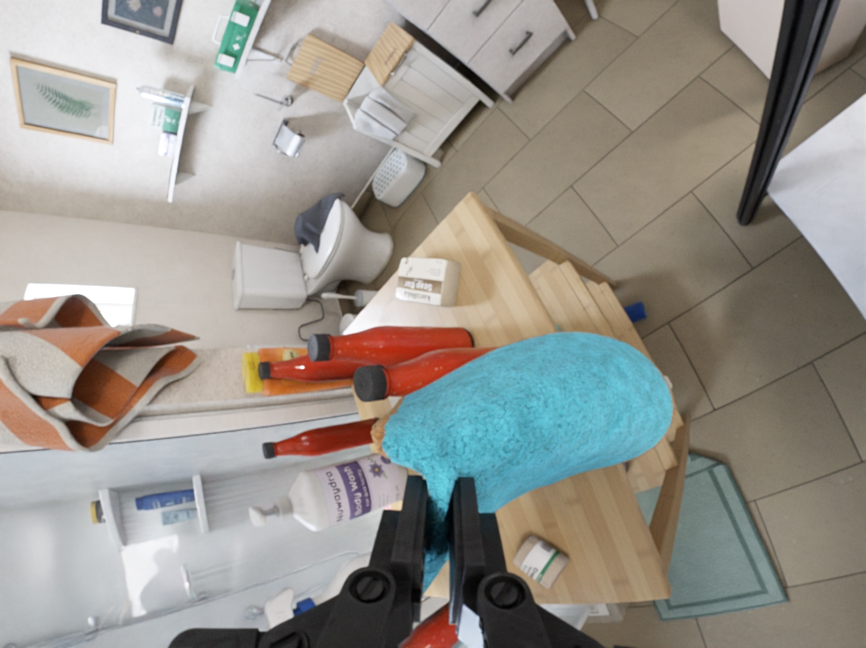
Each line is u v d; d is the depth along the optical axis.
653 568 0.225
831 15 0.132
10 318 0.250
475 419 0.114
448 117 1.297
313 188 1.743
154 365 0.412
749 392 0.653
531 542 0.299
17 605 0.460
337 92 1.246
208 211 1.552
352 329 0.608
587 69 0.957
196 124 1.115
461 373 0.190
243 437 0.676
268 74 1.071
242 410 0.522
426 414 0.128
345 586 0.058
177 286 1.407
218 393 0.466
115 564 0.713
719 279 0.718
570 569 0.286
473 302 0.399
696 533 0.709
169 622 0.719
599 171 0.973
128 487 0.789
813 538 0.479
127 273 1.243
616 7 0.830
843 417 0.469
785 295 0.586
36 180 0.886
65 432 0.264
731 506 0.649
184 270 1.473
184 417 0.448
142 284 1.278
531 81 1.141
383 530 0.083
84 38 0.616
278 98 1.188
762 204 0.613
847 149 0.344
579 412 0.133
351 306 2.145
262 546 1.080
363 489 0.422
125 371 0.346
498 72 1.045
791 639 0.453
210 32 0.823
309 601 0.309
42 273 0.943
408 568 0.064
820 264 0.516
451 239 0.426
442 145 1.537
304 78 1.134
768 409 0.612
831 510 0.460
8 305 0.259
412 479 0.098
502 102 1.257
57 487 0.543
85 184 1.043
